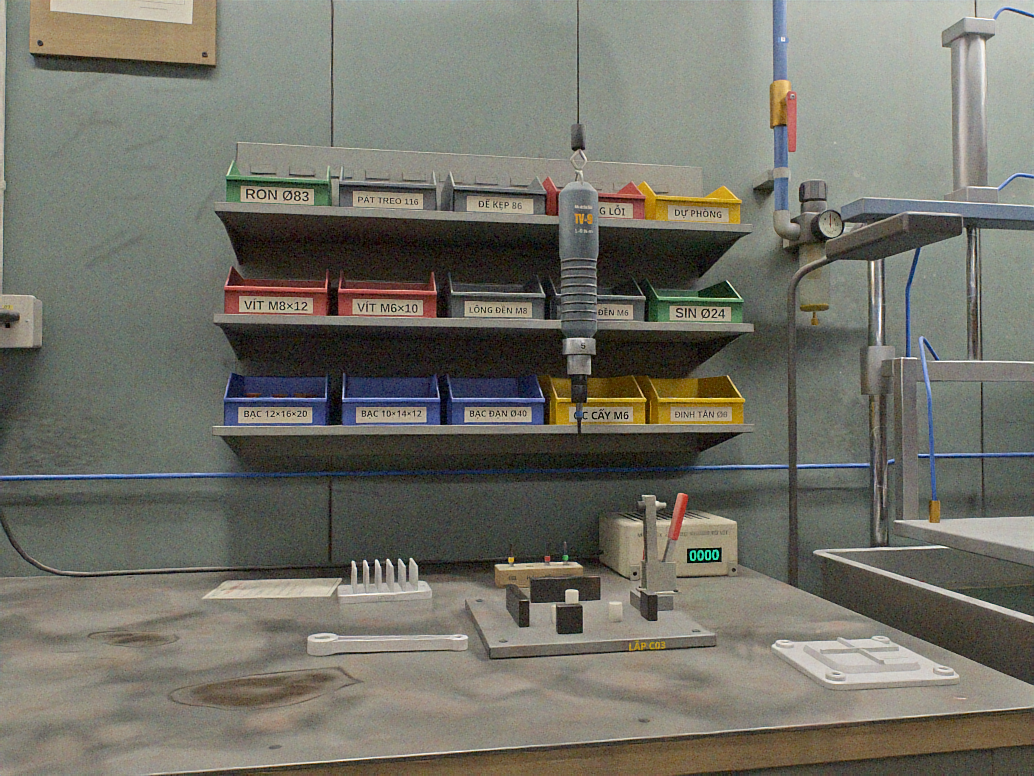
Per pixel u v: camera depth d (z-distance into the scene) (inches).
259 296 41.80
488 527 50.70
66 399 46.55
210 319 48.04
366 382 48.74
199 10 47.84
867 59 56.05
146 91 47.67
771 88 52.22
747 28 54.51
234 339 45.62
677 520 35.99
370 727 23.59
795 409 46.86
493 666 29.23
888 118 56.24
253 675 28.25
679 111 53.52
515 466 51.08
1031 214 49.48
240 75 48.63
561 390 50.85
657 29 53.38
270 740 22.65
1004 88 57.93
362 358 49.09
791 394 46.87
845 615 36.40
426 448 49.65
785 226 51.58
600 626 32.81
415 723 23.89
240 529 48.08
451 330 44.82
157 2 47.41
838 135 55.53
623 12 52.98
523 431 43.66
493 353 50.51
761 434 54.06
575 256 34.29
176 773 20.66
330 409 47.33
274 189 42.03
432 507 50.11
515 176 51.00
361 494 49.37
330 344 48.77
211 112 48.29
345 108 49.69
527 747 22.26
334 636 31.07
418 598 39.63
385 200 43.03
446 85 50.82
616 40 52.86
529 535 51.15
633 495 52.41
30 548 46.04
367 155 49.40
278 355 48.22
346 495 49.21
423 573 46.06
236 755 21.66
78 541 46.50
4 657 30.31
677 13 53.65
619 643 30.90
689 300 45.70
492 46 51.39
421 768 21.82
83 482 46.61
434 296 43.38
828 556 44.39
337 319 42.06
